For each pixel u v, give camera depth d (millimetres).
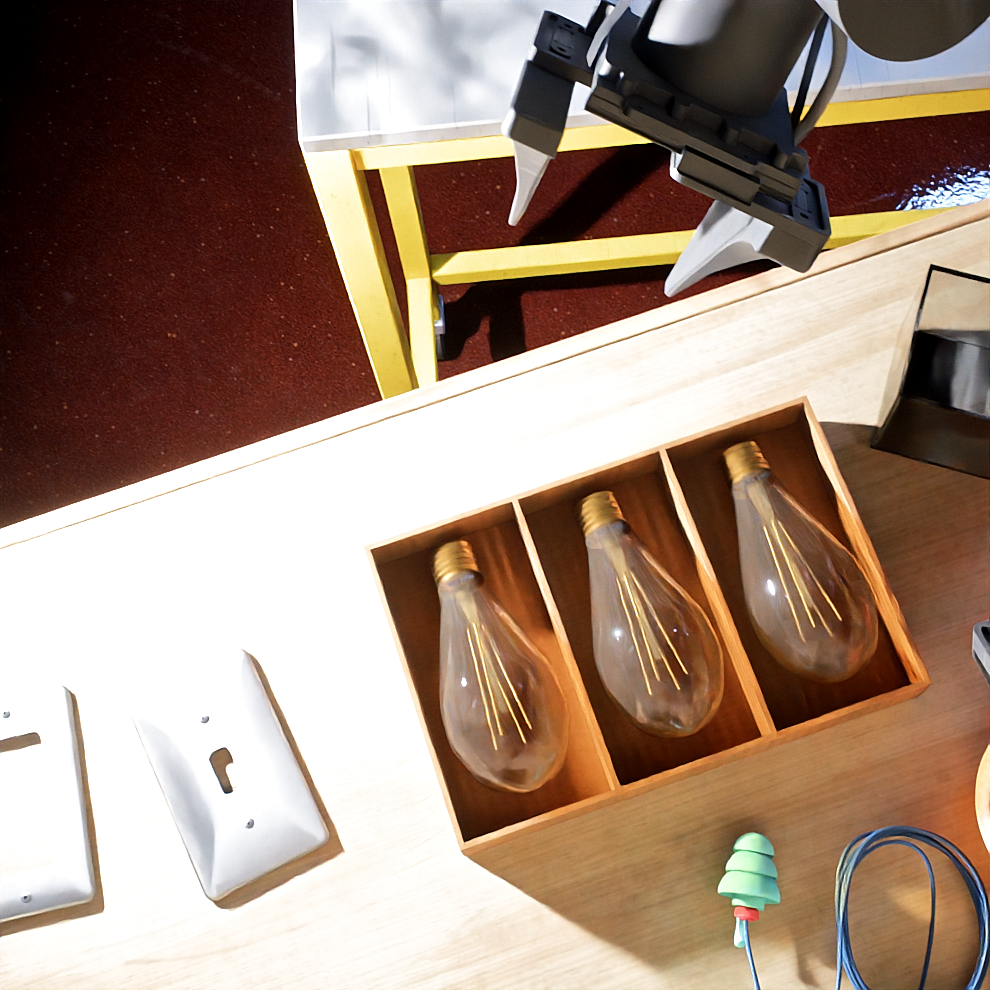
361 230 999
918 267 866
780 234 529
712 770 781
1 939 773
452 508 834
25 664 819
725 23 514
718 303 865
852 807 771
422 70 903
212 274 1901
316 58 910
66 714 804
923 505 820
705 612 804
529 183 593
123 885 778
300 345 1862
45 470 1827
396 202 1501
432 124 891
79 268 1913
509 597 812
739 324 861
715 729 783
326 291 1884
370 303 1101
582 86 894
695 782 779
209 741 795
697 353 856
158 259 1912
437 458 844
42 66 2014
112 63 2010
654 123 512
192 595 826
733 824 771
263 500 842
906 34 453
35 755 802
